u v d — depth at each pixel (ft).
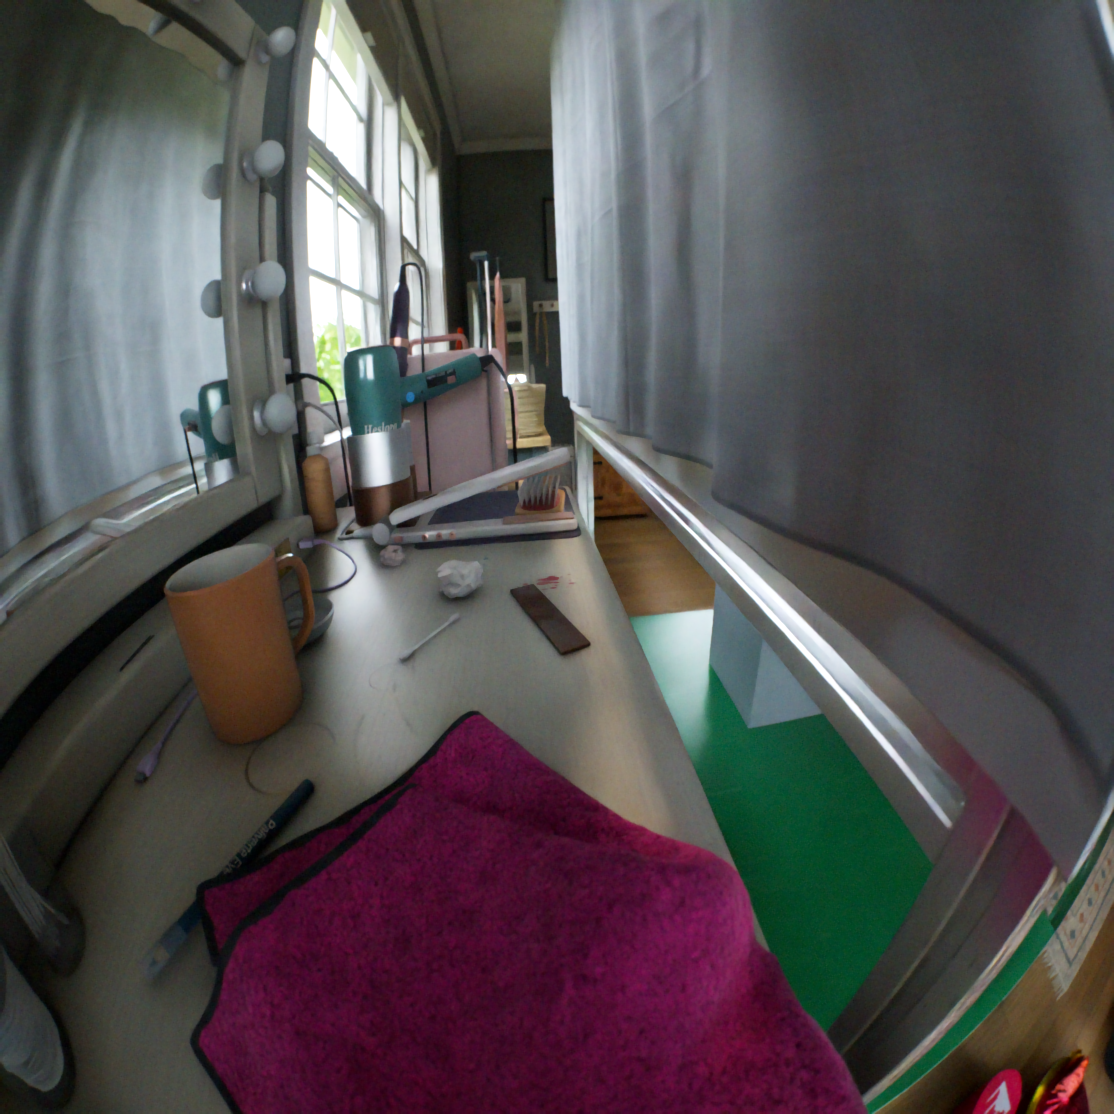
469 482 1.889
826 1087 0.264
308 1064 0.298
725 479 0.723
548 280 10.618
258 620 0.816
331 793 0.741
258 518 1.957
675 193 0.923
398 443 2.049
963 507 0.334
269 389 1.731
